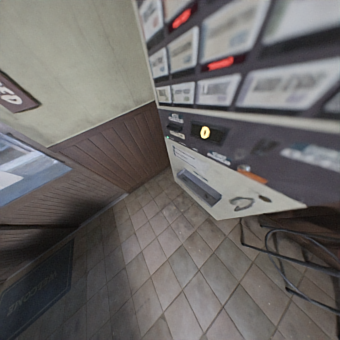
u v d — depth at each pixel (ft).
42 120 1.539
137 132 2.661
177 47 0.693
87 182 2.931
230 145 0.864
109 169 2.872
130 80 1.880
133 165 3.369
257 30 0.417
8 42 1.058
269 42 0.412
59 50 1.264
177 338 1.792
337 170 0.482
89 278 2.686
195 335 1.769
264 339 1.599
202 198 1.747
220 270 2.203
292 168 0.618
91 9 1.222
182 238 2.764
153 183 4.411
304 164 0.563
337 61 0.325
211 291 2.045
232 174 1.069
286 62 0.409
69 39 1.258
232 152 0.893
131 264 2.659
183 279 2.247
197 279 2.197
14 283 3.055
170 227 3.026
